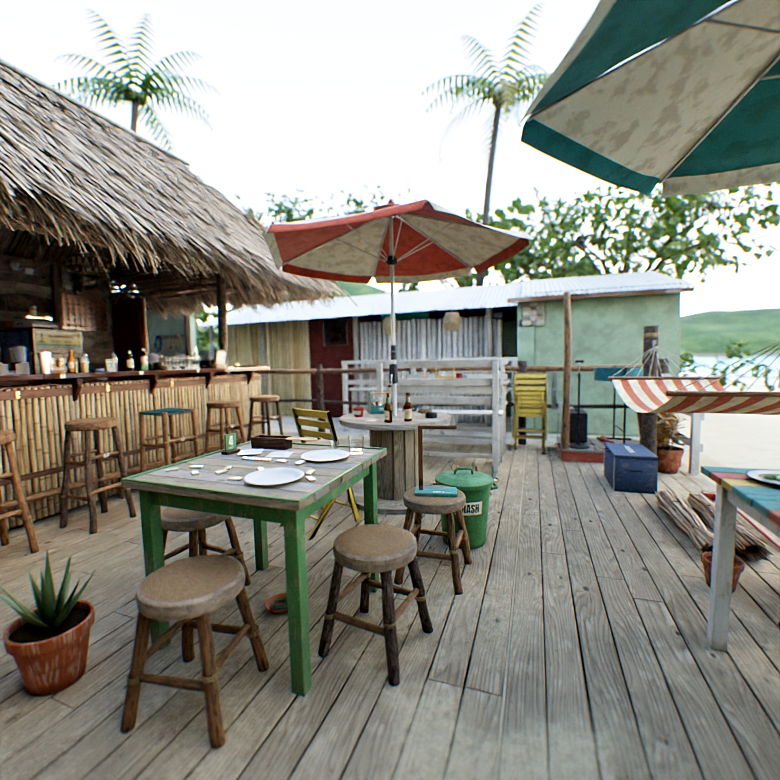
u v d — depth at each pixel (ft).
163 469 5.798
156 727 4.241
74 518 10.325
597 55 4.042
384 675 4.967
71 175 8.691
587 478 12.994
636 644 5.366
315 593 6.818
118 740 4.078
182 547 7.028
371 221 11.344
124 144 13.594
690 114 5.437
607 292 18.819
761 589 6.494
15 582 7.190
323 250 12.252
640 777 3.599
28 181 6.950
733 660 4.989
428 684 4.809
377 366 15.032
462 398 14.303
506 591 6.748
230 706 4.524
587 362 20.130
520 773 3.694
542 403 17.304
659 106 5.186
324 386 28.905
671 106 5.222
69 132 10.955
